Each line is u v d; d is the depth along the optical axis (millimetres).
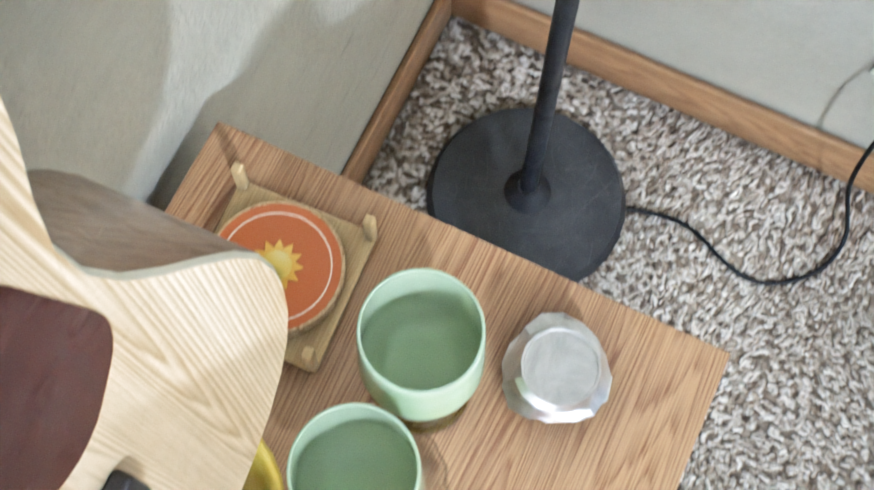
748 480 1430
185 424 512
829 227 1537
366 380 747
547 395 809
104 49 758
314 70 1193
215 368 520
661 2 1407
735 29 1388
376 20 1331
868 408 1459
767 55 1404
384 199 903
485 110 1591
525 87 1602
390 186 1554
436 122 1585
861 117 1428
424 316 809
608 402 852
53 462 411
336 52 1238
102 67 766
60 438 409
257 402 589
